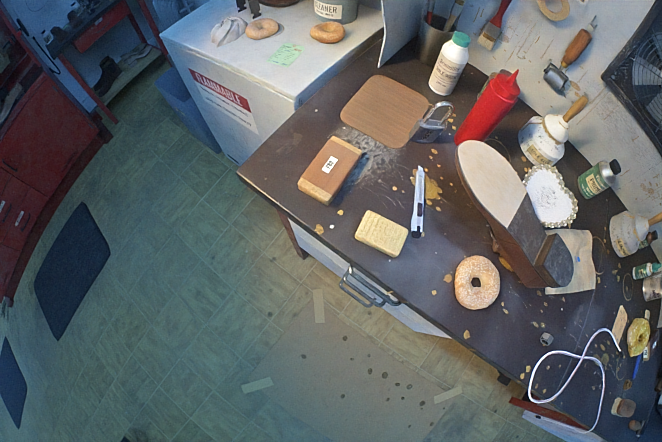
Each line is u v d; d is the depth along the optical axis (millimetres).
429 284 405
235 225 1378
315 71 548
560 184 340
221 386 1115
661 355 283
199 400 1084
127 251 1326
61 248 1313
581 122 439
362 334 1208
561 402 315
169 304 1240
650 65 182
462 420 1038
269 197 452
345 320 1230
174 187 1451
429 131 448
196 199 1425
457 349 1170
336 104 515
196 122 1191
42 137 1012
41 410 884
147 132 1592
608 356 330
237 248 1339
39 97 853
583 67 338
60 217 1394
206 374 1132
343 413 1078
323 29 584
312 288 1279
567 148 500
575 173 477
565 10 263
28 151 949
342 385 1125
